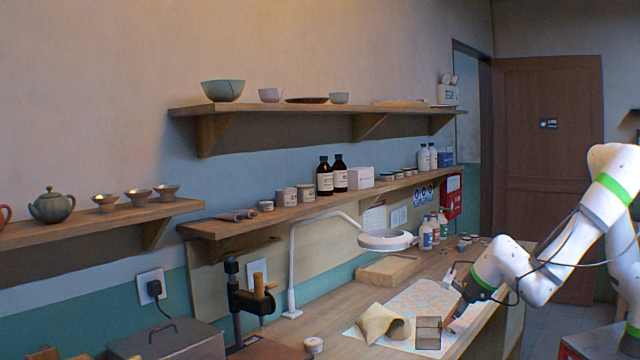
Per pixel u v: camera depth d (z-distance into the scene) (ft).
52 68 2.823
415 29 7.509
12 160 2.628
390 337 4.293
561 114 10.394
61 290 2.950
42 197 2.536
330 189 5.043
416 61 7.560
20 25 2.573
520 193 11.341
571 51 10.347
